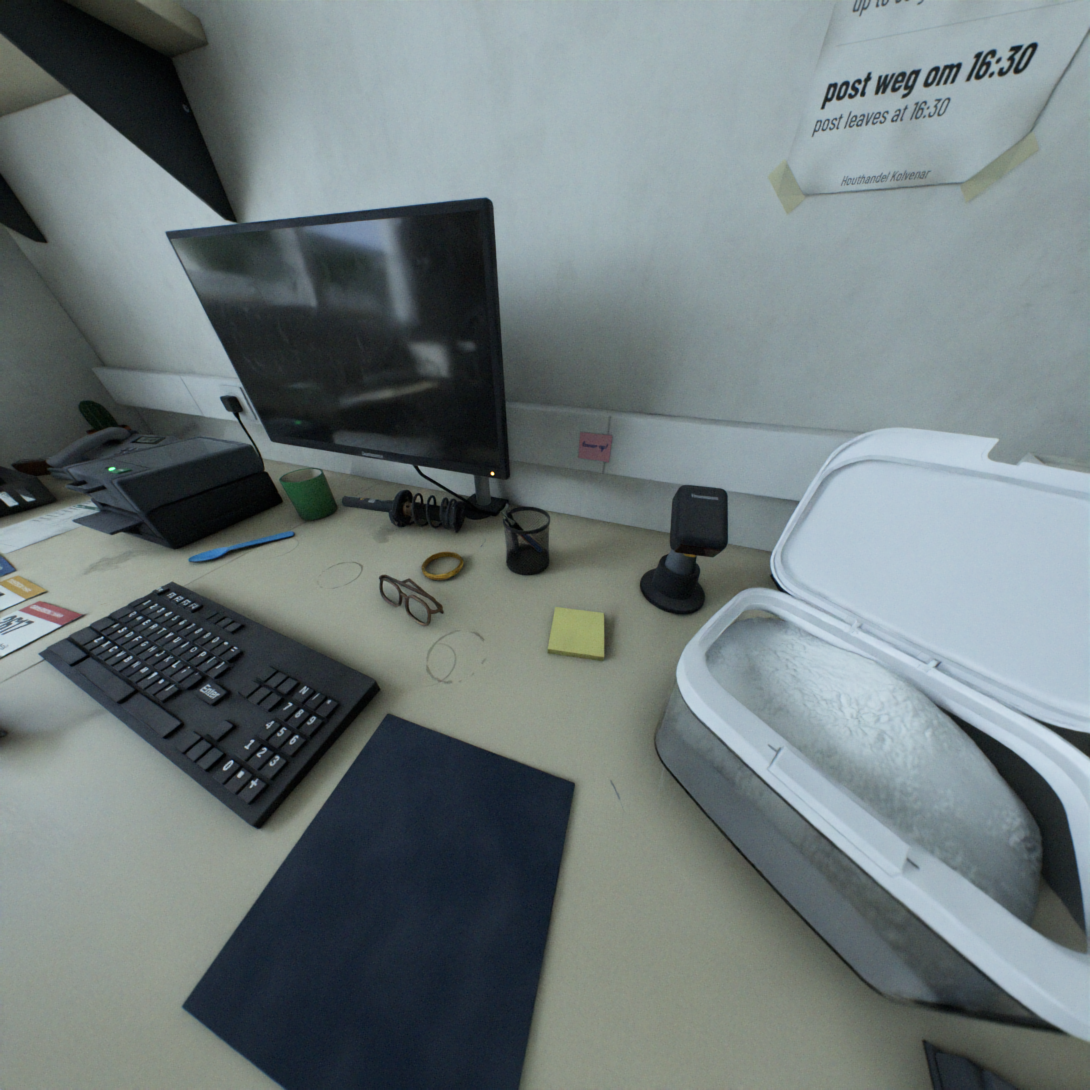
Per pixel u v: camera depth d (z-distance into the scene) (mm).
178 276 729
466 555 591
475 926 225
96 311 887
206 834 265
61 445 968
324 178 524
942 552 240
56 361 933
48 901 234
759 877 249
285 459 969
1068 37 275
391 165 485
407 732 331
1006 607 222
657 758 316
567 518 710
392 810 278
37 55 404
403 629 446
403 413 484
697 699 231
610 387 553
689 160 385
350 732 333
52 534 628
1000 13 279
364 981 205
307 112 483
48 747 317
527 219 466
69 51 423
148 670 369
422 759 310
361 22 413
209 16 460
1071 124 297
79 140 629
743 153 369
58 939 219
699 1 325
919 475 240
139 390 941
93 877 244
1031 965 134
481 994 202
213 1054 186
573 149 412
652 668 400
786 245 396
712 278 435
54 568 544
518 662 405
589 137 402
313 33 433
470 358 403
